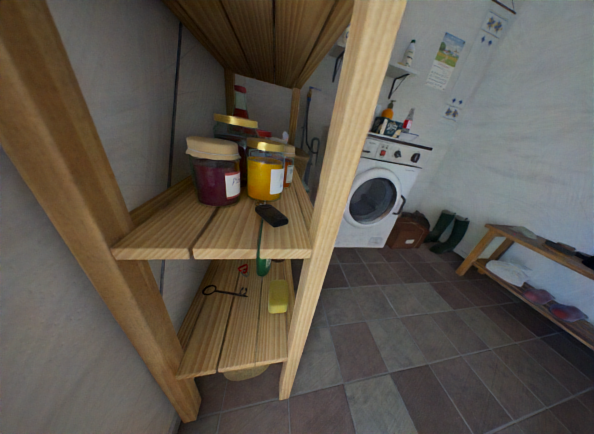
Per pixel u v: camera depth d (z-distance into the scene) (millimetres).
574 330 840
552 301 1012
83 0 190
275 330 449
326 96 1326
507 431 576
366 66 148
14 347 153
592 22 999
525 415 624
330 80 1280
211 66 564
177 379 346
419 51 1306
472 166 1555
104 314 238
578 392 728
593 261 807
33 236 161
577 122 1029
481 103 1516
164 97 337
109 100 226
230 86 656
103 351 240
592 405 693
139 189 287
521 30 1292
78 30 187
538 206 1159
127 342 281
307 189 1184
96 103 210
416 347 769
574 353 893
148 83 293
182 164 420
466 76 1459
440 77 1427
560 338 962
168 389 357
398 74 1269
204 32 365
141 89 279
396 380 645
